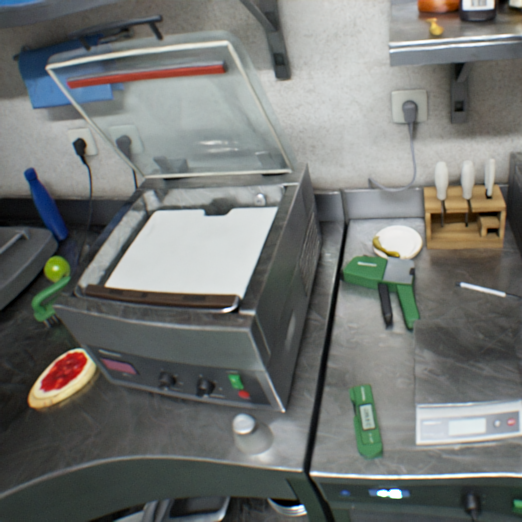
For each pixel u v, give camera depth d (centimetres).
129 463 67.2
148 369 70.2
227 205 96.5
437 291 96.9
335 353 85.4
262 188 93.4
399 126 108.8
